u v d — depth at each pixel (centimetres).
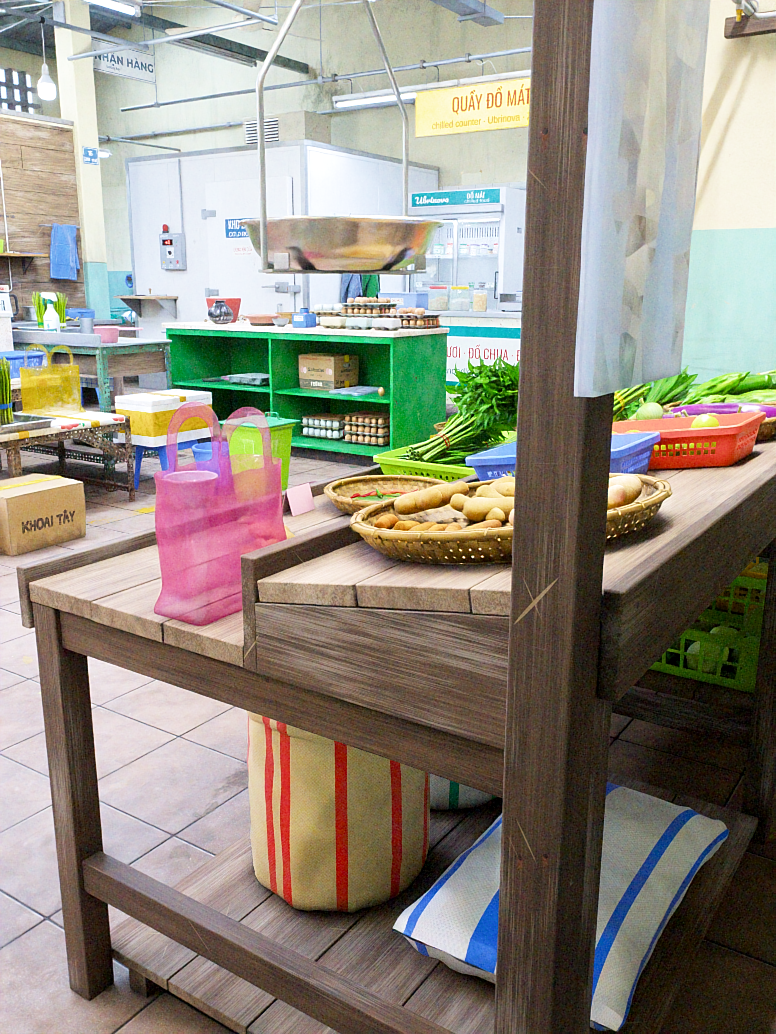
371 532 100.3
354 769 144.8
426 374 558.6
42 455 590.8
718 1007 141.5
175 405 475.5
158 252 914.9
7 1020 138.5
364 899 151.2
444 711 91.0
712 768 211.2
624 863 145.3
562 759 76.7
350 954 143.7
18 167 691.6
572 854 80.9
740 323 274.1
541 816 79.0
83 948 139.7
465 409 190.4
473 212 878.3
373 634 94.1
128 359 490.7
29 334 497.8
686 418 157.7
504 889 82.9
